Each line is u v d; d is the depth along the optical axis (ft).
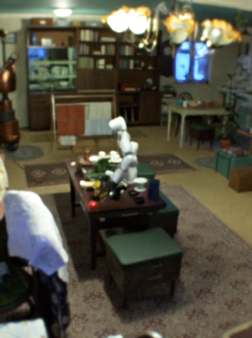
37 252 5.041
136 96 25.127
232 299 7.953
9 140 18.197
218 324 7.168
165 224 9.555
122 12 6.374
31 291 5.928
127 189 9.199
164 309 7.633
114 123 7.999
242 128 25.168
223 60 27.066
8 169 15.970
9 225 6.434
